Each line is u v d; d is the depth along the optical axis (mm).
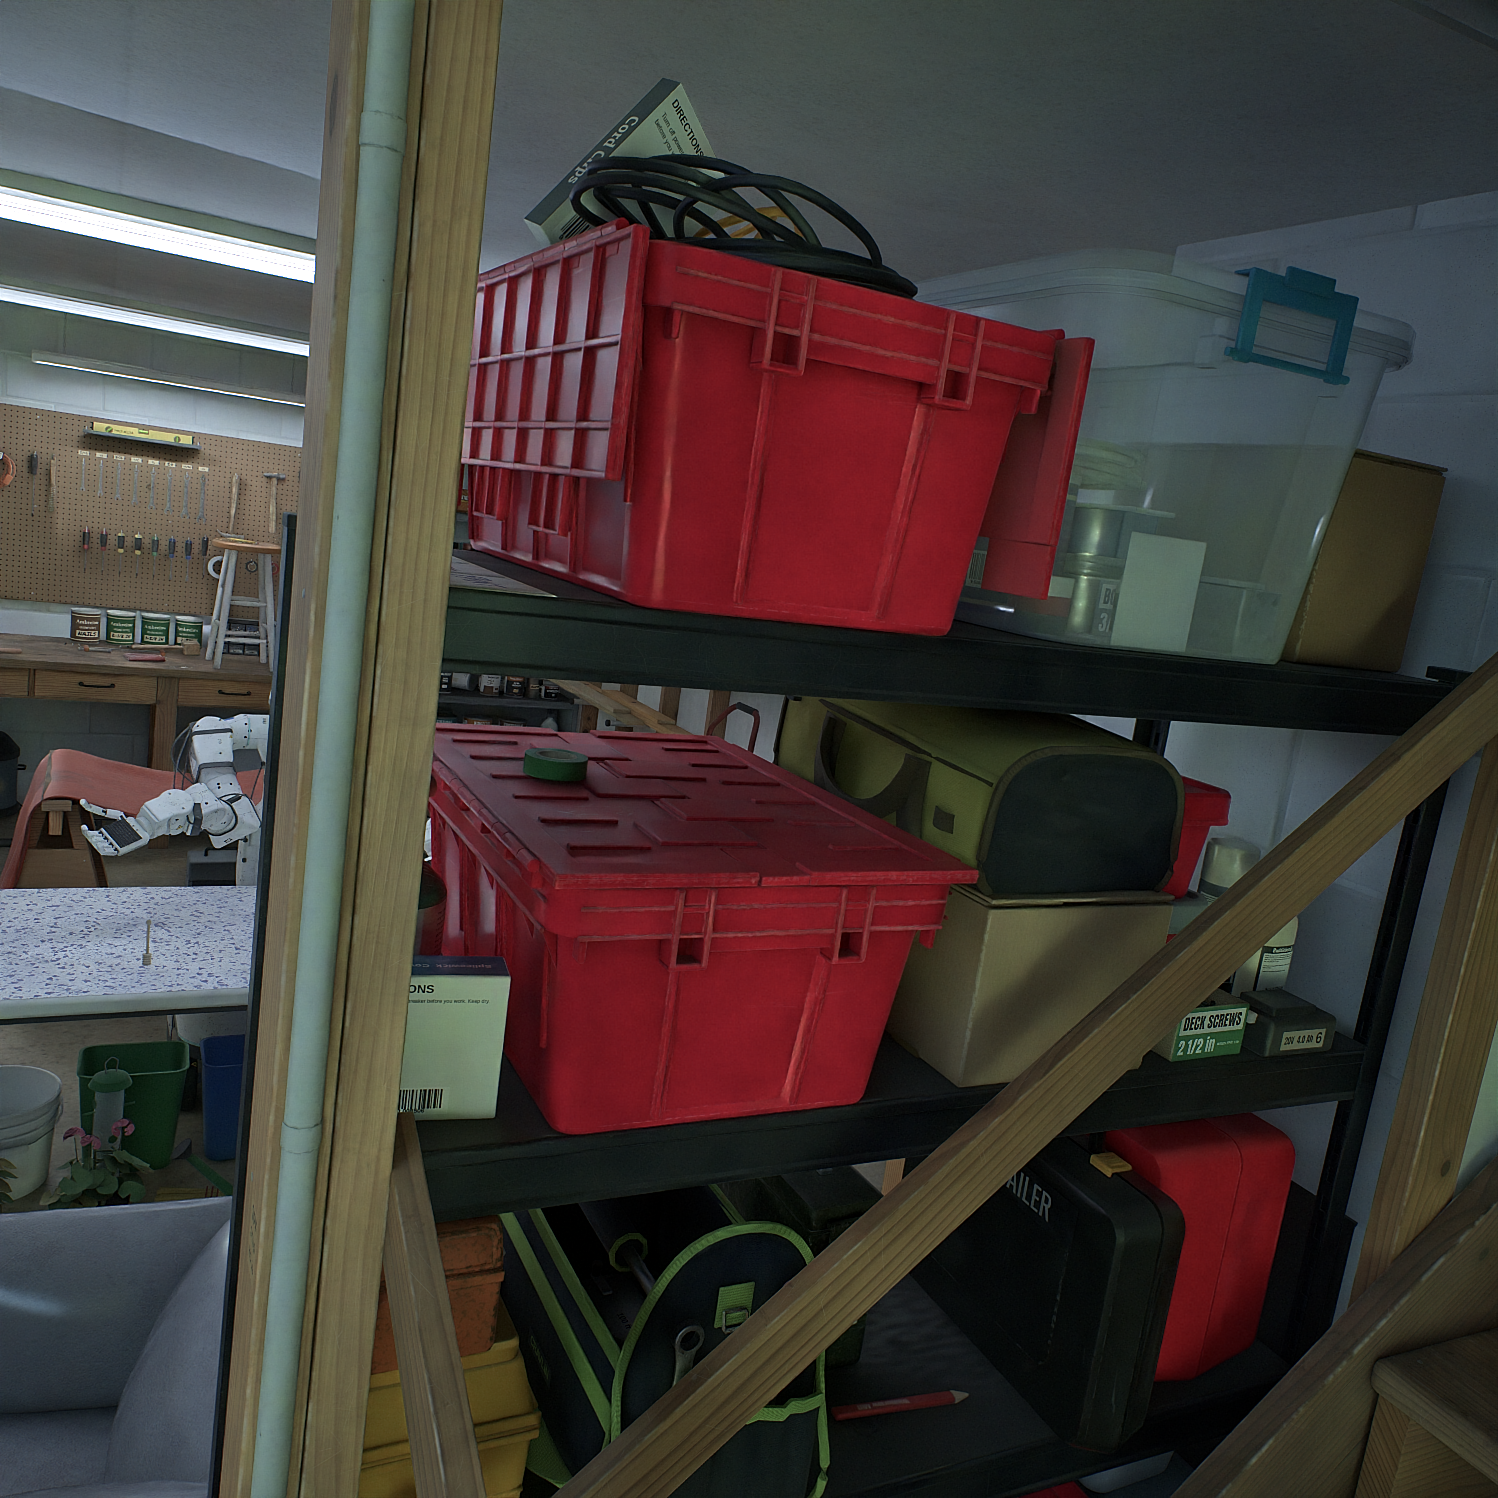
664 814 1156
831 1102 1139
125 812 4347
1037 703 1149
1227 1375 1544
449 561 764
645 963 1003
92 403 6159
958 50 1280
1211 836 1813
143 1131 3408
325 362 720
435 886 1095
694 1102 1075
